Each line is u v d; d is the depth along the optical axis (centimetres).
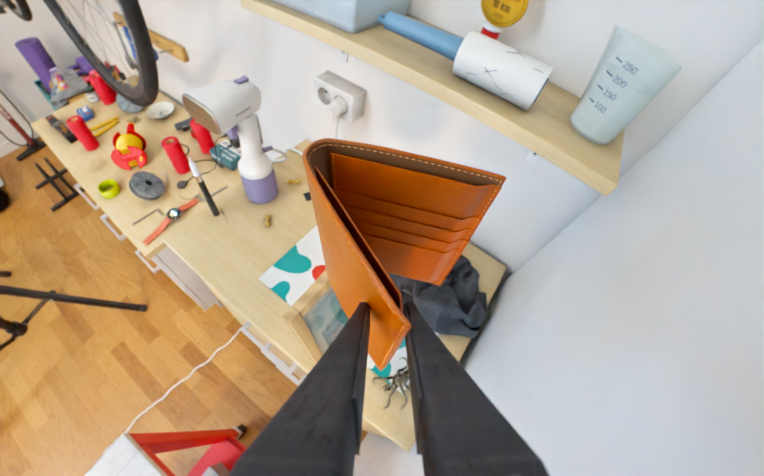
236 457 84.9
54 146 92.7
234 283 54.6
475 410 6.4
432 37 32.3
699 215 20.3
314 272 58.4
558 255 46.5
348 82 59.7
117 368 108.5
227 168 99.3
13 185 142.7
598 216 40.2
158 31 89.7
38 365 101.9
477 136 52.1
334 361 8.6
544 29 35.3
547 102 35.0
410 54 35.5
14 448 86.1
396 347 12.7
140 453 41.3
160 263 85.0
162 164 95.8
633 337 20.2
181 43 86.6
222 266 56.0
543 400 26.0
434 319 54.0
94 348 110.4
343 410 6.6
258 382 116.5
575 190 47.6
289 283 56.3
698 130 26.2
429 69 34.0
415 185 14.7
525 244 61.8
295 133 84.0
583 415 20.1
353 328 10.7
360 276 12.1
